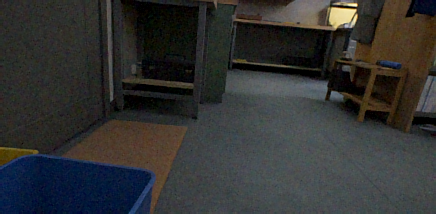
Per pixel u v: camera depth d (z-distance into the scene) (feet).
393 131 5.872
